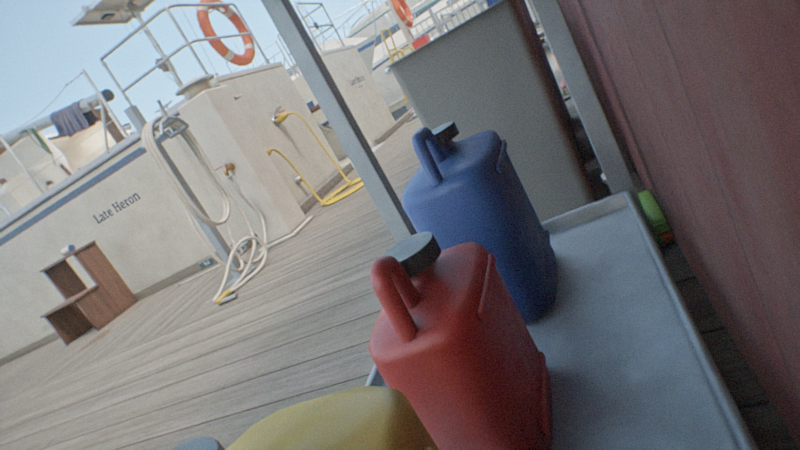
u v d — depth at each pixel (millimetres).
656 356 556
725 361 645
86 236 4241
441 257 548
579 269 806
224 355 1702
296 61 978
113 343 2962
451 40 1119
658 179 761
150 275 4262
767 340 408
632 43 454
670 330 581
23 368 3985
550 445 504
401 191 2656
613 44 604
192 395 1514
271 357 1465
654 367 543
